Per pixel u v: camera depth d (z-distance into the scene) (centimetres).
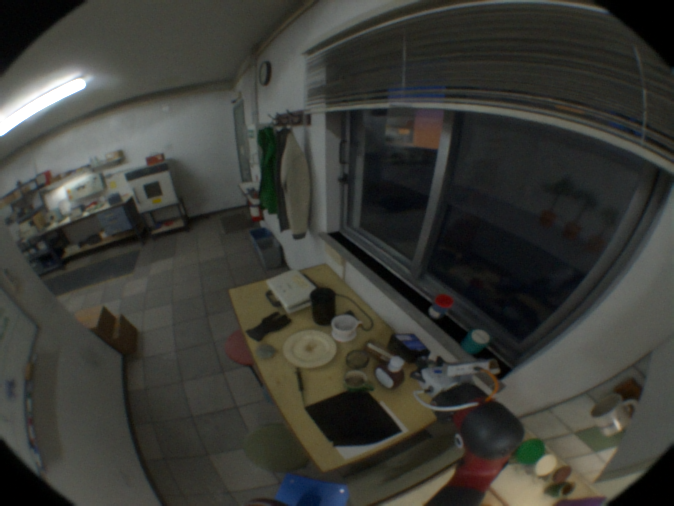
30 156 124.8
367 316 107.4
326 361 84.4
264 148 137.2
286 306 102.7
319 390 74.4
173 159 291.6
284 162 108.8
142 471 49.7
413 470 49.6
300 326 101.6
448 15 19.0
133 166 261.8
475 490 14.8
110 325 129.8
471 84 28.6
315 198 124.9
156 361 139.9
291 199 120.6
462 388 33.6
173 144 276.0
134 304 190.9
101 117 178.2
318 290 98.2
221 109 275.3
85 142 187.1
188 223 356.7
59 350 64.0
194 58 122.1
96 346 103.8
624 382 17.7
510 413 23.0
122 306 186.0
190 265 253.9
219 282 229.5
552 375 36.7
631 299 20.4
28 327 45.8
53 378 46.6
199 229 335.8
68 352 71.3
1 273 34.8
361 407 68.1
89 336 101.2
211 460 78.9
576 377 30.4
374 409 67.1
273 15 68.4
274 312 106.8
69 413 40.4
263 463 60.3
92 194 244.5
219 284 226.8
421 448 81.5
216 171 341.3
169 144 272.5
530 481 21.5
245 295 117.8
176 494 44.5
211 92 247.4
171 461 69.3
